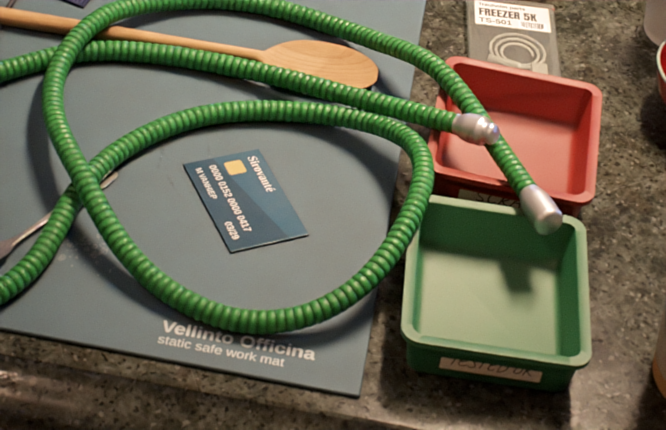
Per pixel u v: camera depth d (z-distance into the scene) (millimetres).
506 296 1088
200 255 1080
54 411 990
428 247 1113
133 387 998
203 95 1205
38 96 1180
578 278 1063
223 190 1127
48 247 1045
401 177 1170
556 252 1114
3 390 993
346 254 1098
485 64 1225
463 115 1138
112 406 993
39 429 992
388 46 1231
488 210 1101
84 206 1070
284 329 1023
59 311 1026
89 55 1209
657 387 1048
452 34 1309
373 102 1172
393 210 1142
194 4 1273
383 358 1036
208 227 1101
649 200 1186
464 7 1340
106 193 1113
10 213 1086
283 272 1078
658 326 1090
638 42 1334
